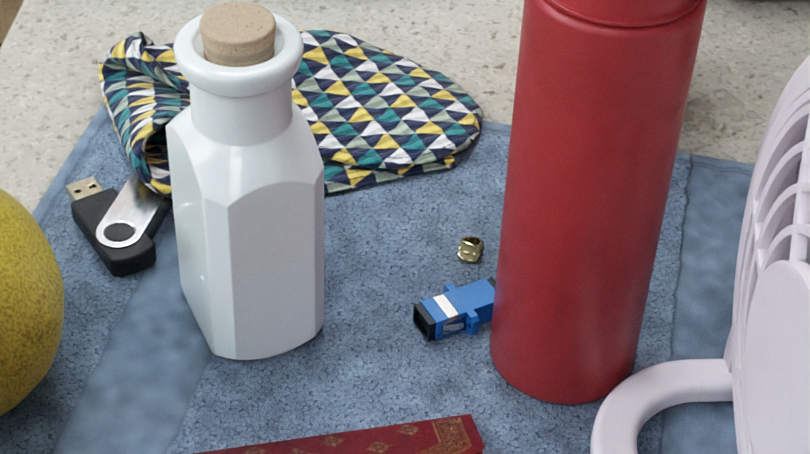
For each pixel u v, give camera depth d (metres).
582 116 0.419
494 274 0.551
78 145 0.600
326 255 0.555
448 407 0.500
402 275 0.549
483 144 0.612
